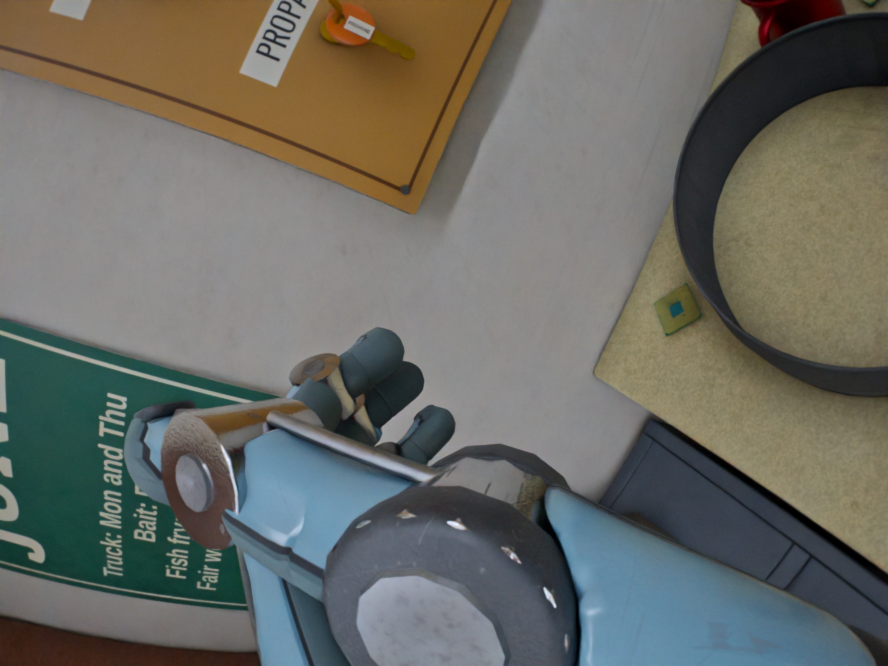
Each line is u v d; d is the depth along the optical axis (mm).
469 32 224
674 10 286
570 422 429
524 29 252
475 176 286
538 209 315
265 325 270
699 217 297
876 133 177
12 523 227
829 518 172
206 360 262
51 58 139
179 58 171
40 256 190
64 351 211
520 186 302
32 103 155
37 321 202
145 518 277
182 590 318
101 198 196
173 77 174
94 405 232
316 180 247
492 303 333
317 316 282
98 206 197
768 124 264
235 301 256
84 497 249
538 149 295
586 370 407
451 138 268
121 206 204
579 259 350
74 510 249
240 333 265
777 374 232
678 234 262
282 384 291
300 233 256
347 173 235
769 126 263
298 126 213
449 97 238
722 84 241
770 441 224
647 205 358
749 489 334
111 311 223
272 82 197
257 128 204
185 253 231
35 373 206
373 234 275
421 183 254
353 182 238
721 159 291
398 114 231
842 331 194
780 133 253
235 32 177
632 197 347
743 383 255
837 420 185
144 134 194
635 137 324
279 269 260
